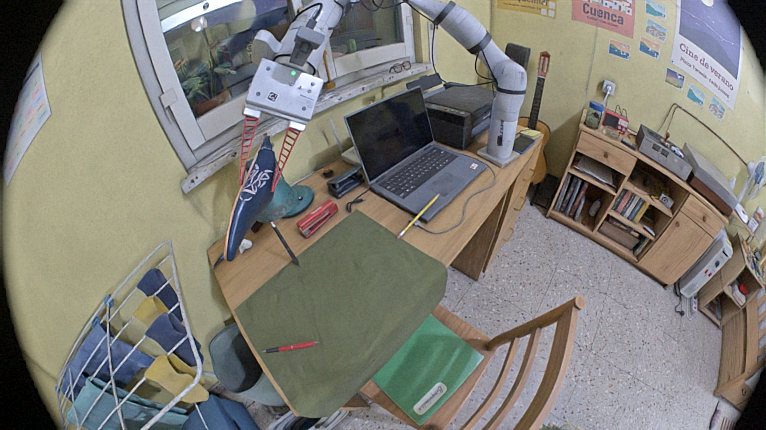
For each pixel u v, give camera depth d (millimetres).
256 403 867
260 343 428
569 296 1112
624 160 883
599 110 877
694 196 583
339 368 389
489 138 764
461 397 546
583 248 1309
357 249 586
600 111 878
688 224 662
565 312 332
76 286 237
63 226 188
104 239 330
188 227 569
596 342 891
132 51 241
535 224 1503
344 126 882
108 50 160
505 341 525
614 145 900
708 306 621
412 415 522
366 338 429
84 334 246
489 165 778
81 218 248
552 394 229
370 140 682
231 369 751
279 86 282
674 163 638
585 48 931
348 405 624
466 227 602
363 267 549
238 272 565
